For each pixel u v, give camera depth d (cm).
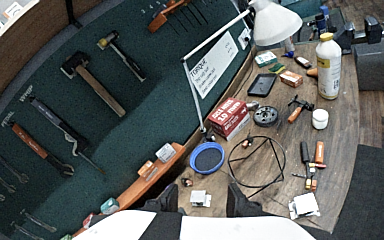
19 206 56.2
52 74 48.8
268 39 18.9
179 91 62.8
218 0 56.5
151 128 63.3
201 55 61.7
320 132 18.6
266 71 56.7
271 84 46.9
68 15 40.2
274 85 47.3
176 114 65.0
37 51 46.5
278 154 31.8
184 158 71.4
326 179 12.4
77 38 47.7
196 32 58.3
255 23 20.6
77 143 55.2
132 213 6.9
